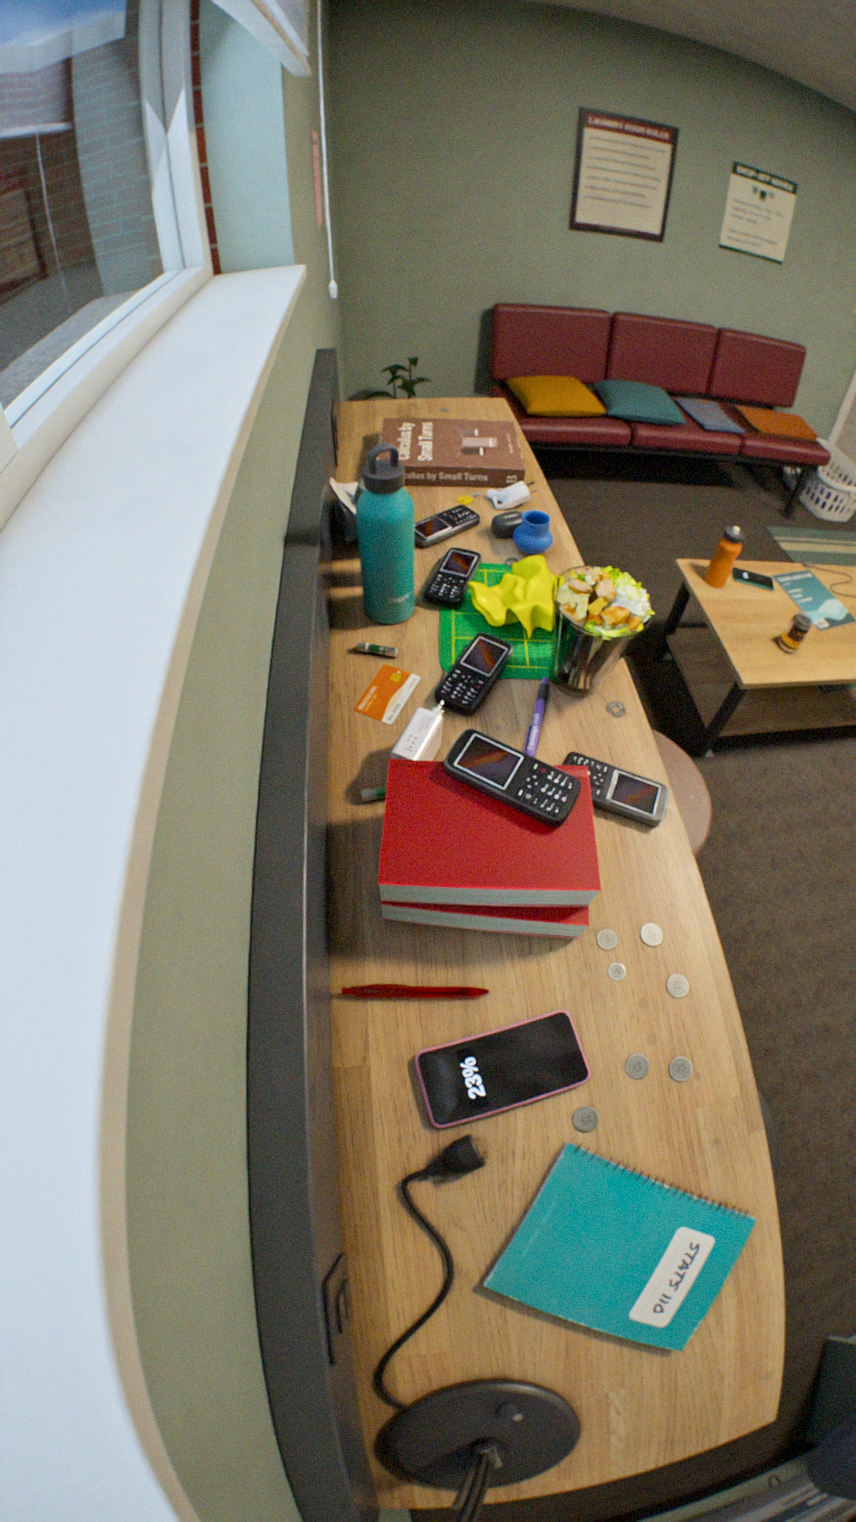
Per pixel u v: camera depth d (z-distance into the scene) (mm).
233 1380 185
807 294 2253
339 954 553
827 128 1395
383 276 2279
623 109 1592
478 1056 485
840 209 1795
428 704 741
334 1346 253
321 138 1247
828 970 1406
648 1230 378
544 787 545
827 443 2933
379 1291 361
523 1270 364
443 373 2701
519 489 985
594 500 2793
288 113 638
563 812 530
